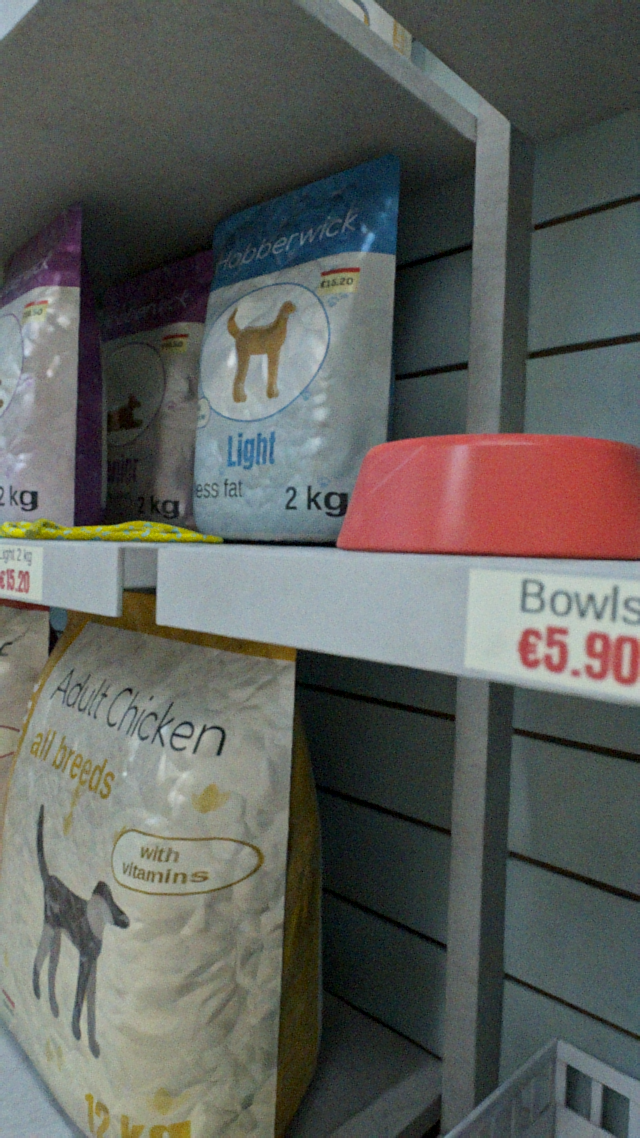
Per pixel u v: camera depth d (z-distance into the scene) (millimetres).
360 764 700
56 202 695
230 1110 495
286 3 429
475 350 569
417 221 653
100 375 680
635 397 523
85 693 609
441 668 230
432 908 643
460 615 225
